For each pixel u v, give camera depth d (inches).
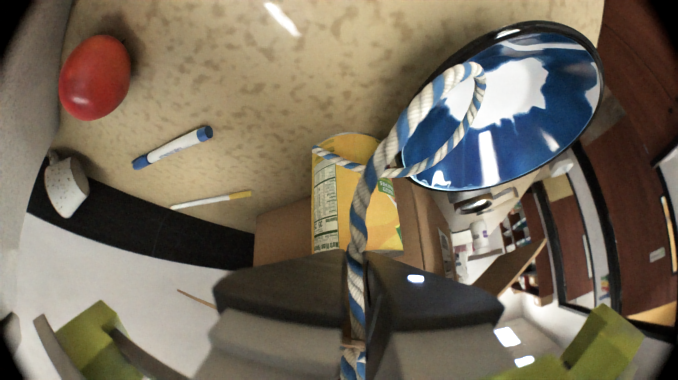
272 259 11.71
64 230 4.78
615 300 20.34
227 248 16.17
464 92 4.95
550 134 4.69
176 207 11.43
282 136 6.77
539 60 2.94
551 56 2.46
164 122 5.15
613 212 29.41
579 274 60.14
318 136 6.92
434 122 5.75
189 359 9.90
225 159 7.66
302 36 3.60
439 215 13.65
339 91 5.18
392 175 5.54
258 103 5.30
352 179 6.05
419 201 8.25
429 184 6.92
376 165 2.77
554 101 3.79
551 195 85.10
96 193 7.19
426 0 2.73
